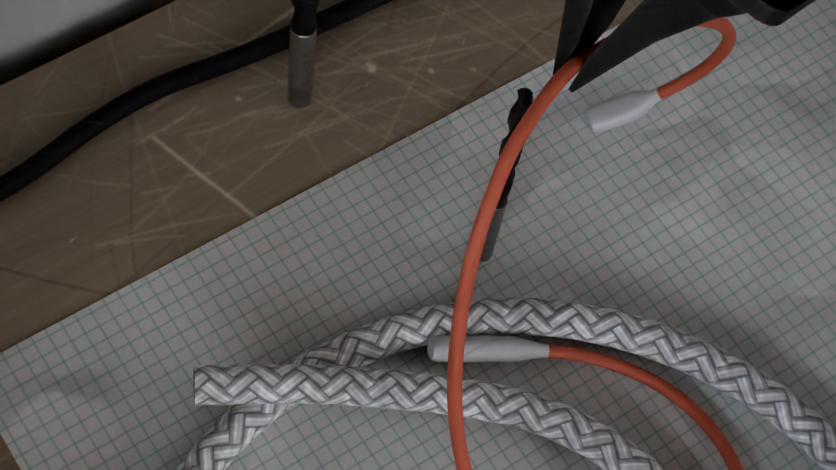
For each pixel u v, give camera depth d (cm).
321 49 60.7
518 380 55.9
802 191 59.8
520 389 54.8
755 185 59.7
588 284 57.6
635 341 55.7
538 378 56.0
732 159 60.1
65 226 56.9
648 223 58.8
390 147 59.2
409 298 56.8
